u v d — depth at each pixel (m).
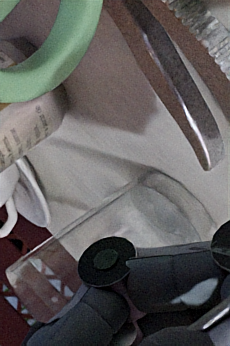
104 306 0.149
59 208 0.579
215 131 0.284
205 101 0.282
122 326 0.162
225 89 0.248
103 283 0.150
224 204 0.333
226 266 0.138
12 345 1.108
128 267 0.150
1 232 0.579
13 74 0.217
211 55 0.243
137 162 0.386
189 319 0.158
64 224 0.598
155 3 0.249
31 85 0.221
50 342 0.145
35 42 0.397
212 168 0.290
